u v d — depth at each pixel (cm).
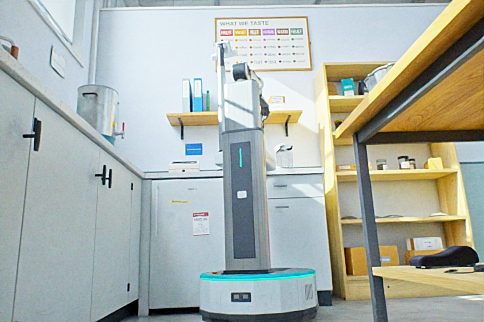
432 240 281.8
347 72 321.6
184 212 246.9
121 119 325.9
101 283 168.3
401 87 123.6
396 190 316.3
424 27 358.0
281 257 243.9
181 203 248.3
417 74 114.4
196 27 350.3
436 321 184.3
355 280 267.5
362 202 164.0
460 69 112.1
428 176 305.5
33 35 230.1
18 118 104.6
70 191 137.9
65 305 131.1
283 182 256.1
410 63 107.1
